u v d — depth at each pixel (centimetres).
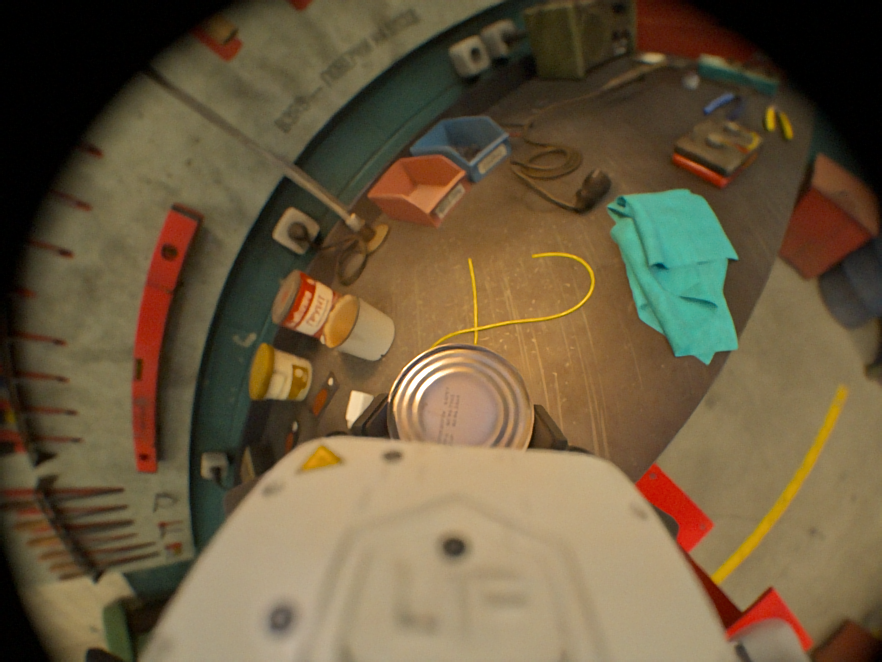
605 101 18.9
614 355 21.0
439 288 31.2
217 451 48.0
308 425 44.2
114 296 12.4
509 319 26.3
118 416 20.2
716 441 71.8
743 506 62.1
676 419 17.9
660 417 18.7
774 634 11.6
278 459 51.3
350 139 24.9
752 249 12.5
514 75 24.3
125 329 16.2
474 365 11.9
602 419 21.3
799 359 48.9
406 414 11.5
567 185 23.2
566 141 23.0
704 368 16.6
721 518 67.0
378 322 30.6
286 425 49.6
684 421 17.5
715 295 15.3
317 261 39.7
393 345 34.2
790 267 45.8
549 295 24.3
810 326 43.6
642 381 19.6
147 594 39.2
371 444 5.6
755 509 58.7
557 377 23.6
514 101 27.8
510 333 26.2
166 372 26.3
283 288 34.2
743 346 65.4
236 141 13.0
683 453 79.0
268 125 14.1
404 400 11.6
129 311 15.6
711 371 16.2
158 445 30.4
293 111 14.5
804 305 44.3
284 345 47.2
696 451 76.1
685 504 75.5
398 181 33.3
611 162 20.0
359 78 15.0
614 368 21.0
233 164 15.3
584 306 22.5
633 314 20.1
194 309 25.4
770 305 55.8
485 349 11.9
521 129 26.8
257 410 51.6
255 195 21.3
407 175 33.2
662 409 18.6
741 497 63.2
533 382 24.7
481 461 5.4
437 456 5.4
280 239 29.2
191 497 46.3
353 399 33.9
